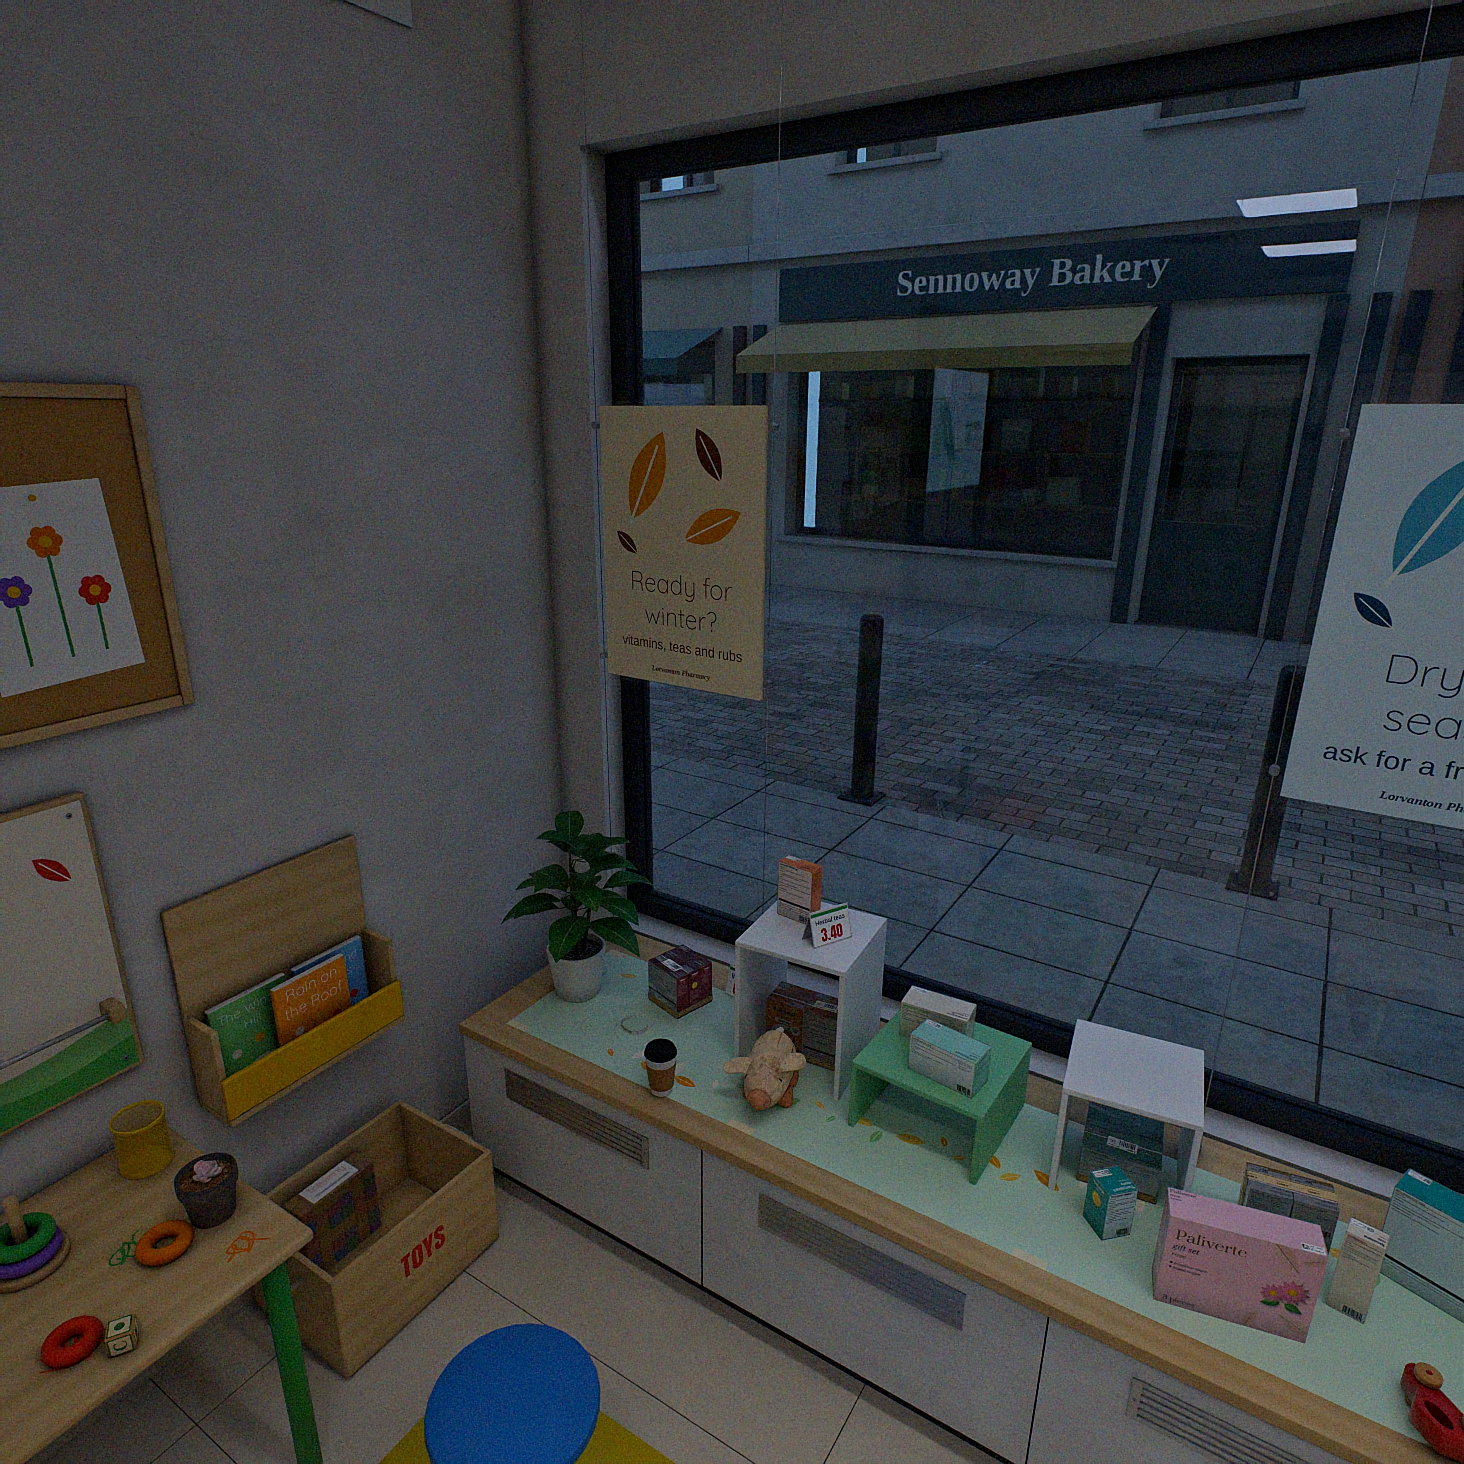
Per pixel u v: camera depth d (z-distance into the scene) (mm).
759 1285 1849
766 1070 1843
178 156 1495
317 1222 1962
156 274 1499
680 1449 1704
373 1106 2195
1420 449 1325
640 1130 1920
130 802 1610
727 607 2023
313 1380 1822
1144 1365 1425
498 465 2167
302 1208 1942
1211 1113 1887
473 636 2196
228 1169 1543
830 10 1661
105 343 1456
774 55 1734
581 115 1981
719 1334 1918
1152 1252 1571
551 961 2204
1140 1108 1580
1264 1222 1422
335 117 1698
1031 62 1523
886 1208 1656
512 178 2055
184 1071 1782
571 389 2184
